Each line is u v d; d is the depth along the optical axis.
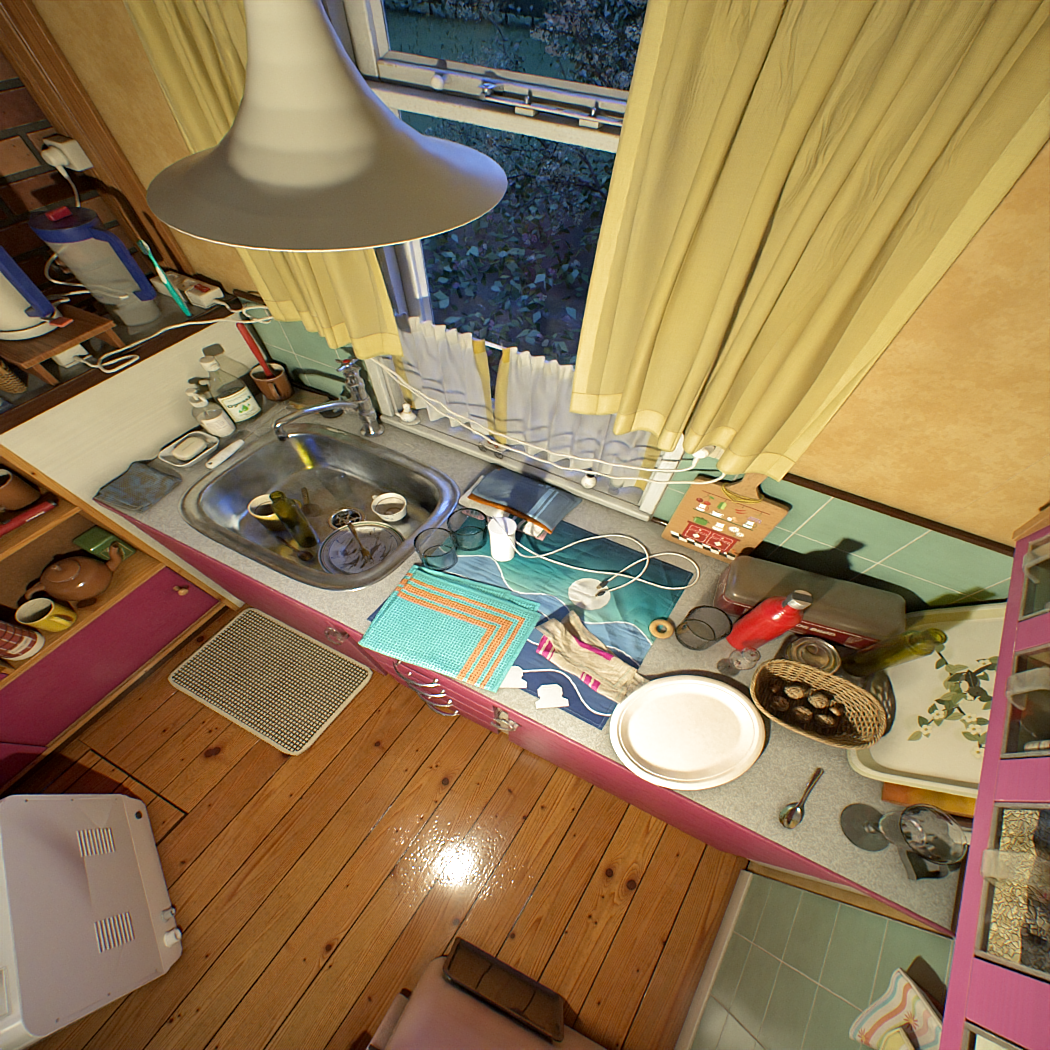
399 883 1.404
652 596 1.078
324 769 1.569
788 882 1.228
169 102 0.726
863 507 0.884
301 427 1.352
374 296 0.913
